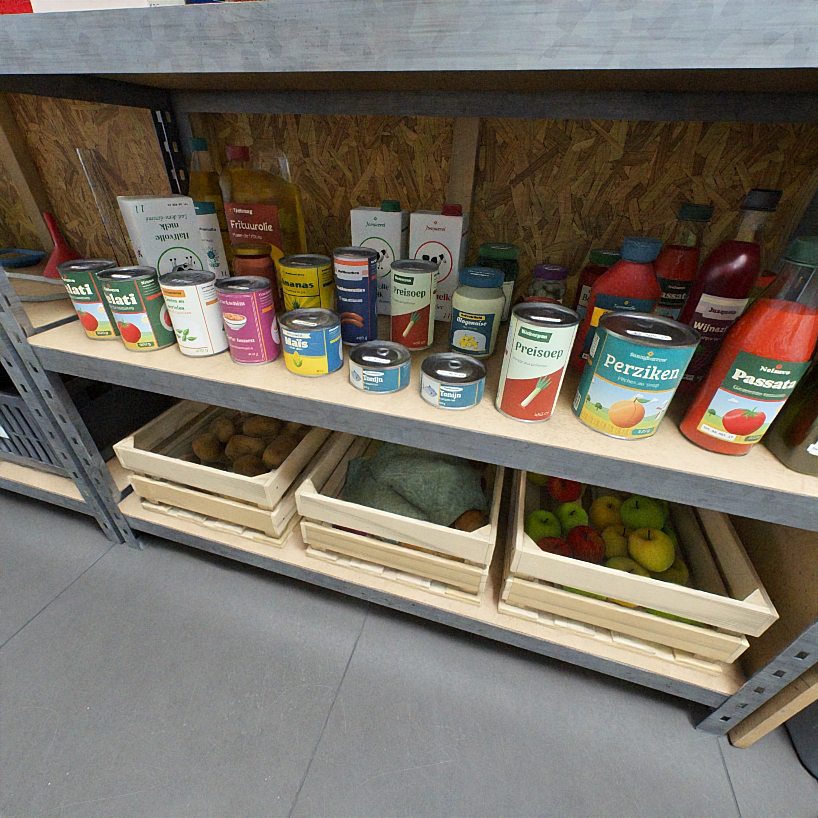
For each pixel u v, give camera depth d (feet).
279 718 2.055
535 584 1.976
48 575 2.684
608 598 2.176
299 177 2.724
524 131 2.240
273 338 1.855
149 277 1.822
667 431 1.515
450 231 2.135
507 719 2.084
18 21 1.165
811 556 1.754
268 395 1.683
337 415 1.631
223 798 1.797
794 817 1.806
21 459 2.926
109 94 2.200
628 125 2.101
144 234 1.948
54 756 1.900
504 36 0.884
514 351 1.427
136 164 3.015
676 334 1.355
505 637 2.136
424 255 2.245
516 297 2.735
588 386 1.479
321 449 2.806
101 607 2.512
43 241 3.523
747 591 1.797
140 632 2.392
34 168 3.276
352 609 2.554
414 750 1.964
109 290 1.772
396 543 2.526
